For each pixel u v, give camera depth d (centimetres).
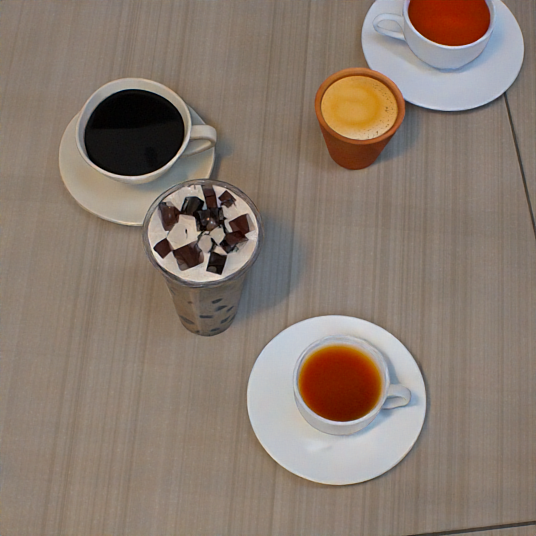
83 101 126.2
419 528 109.3
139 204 120.4
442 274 119.3
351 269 119.3
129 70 127.9
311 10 131.4
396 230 121.1
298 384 108.2
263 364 113.0
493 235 121.1
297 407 109.5
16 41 129.1
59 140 124.3
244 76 127.9
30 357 114.9
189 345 115.8
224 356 115.4
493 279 119.2
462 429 113.1
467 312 117.8
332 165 123.9
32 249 119.4
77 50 128.8
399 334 116.7
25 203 121.4
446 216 121.9
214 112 126.0
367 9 131.7
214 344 115.9
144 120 118.7
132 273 118.6
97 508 109.3
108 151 117.3
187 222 104.4
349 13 131.4
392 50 128.3
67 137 122.3
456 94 126.0
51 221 120.7
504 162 124.5
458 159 124.5
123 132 118.2
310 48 129.5
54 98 126.3
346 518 109.5
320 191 122.6
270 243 120.2
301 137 125.1
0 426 112.2
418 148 124.9
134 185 121.6
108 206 119.9
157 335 116.1
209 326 113.4
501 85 126.0
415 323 117.2
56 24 130.0
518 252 120.5
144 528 108.7
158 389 114.0
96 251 119.5
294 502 110.0
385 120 118.0
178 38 129.6
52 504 109.4
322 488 110.6
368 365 109.2
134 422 112.7
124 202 120.5
